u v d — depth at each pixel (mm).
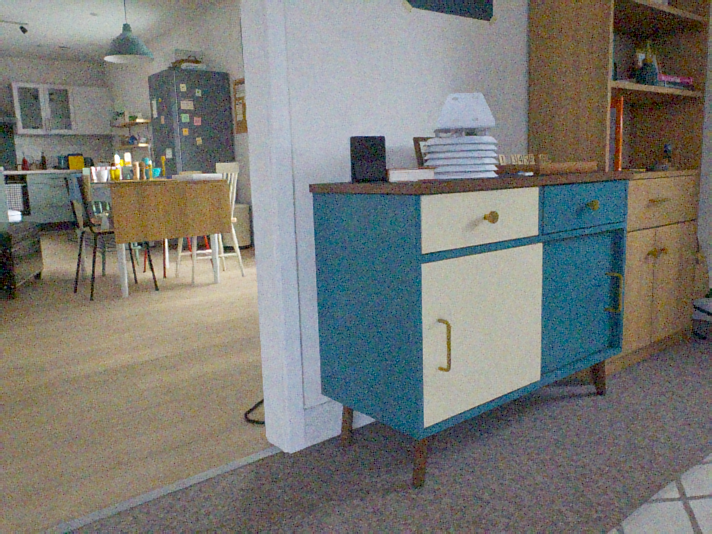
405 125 1865
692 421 1815
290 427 1682
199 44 6835
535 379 1713
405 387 1435
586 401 1992
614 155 2201
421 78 1888
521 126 2236
